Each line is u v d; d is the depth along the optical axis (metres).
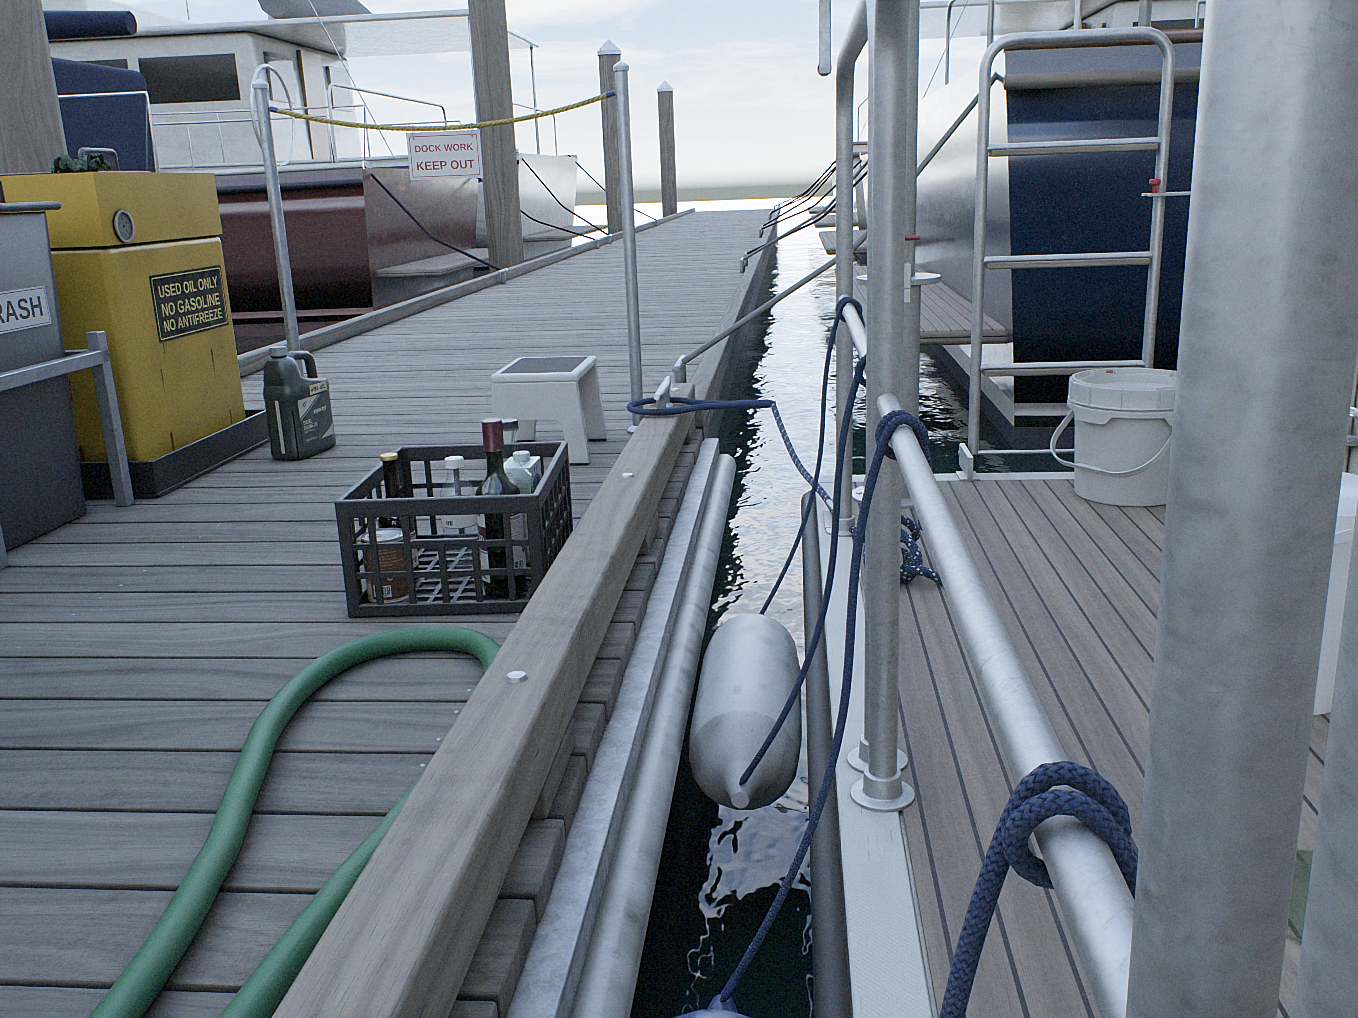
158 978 1.009
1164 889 0.254
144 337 2.761
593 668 1.674
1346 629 0.164
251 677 1.690
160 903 1.156
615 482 2.185
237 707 1.593
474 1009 0.989
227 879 1.191
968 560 0.658
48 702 1.633
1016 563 2.047
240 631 1.871
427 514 1.858
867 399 1.256
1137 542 2.134
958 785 1.317
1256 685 0.232
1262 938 0.248
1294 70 0.202
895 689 1.255
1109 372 2.493
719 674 1.775
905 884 1.138
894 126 1.093
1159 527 2.217
